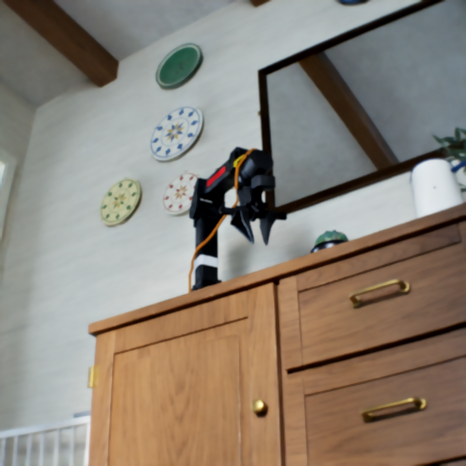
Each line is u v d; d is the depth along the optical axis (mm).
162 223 2391
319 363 1274
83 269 2521
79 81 3182
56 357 2383
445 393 1100
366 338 1230
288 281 1390
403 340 1194
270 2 2654
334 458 1158
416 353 1160
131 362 1531
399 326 1203
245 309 1417
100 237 2550
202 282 1753
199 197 1887
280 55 2462
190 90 2664
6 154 3028
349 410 1187
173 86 2742
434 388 1116
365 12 2319
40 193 2934
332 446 1172
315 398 1237
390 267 1277
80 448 2119
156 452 1374
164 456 1358
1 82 3148
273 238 2080
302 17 2497
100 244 2531
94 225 2605
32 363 2443
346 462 1136
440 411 1090
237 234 2170
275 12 2604
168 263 2283
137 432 1426
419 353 1156
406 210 1857
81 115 3043
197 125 2496
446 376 1113
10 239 2906
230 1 2795
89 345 2315
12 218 2963
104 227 2564
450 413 1078
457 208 1227
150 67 2908
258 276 1420
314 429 1208
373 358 1225
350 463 1130
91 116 2989
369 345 1220
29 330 2540
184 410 1386
